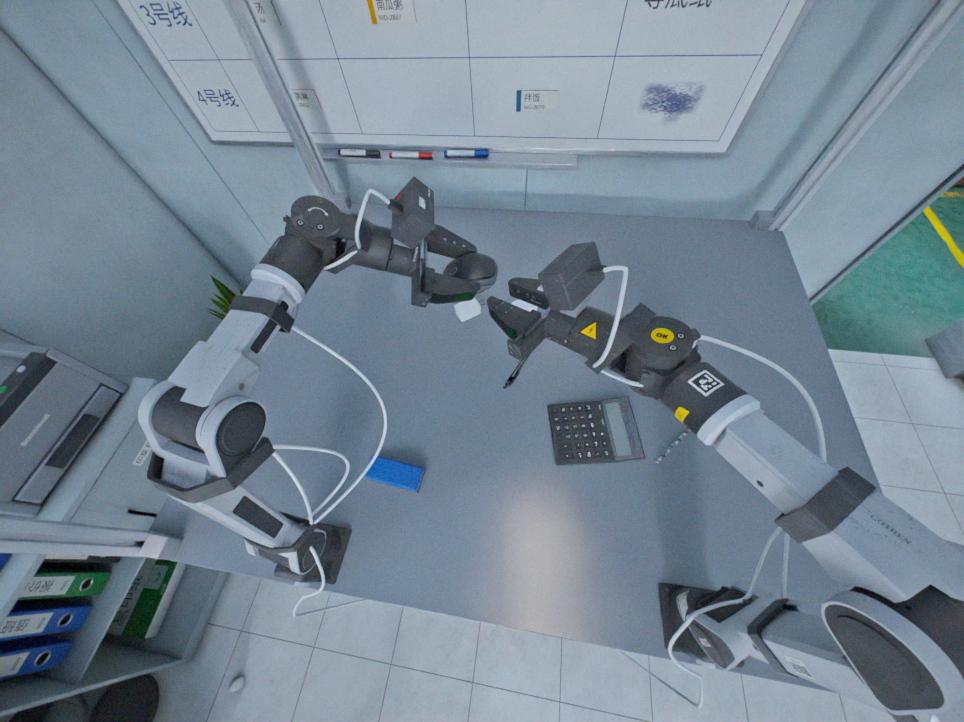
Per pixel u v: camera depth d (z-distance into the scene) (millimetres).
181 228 1573
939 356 1712
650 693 1200
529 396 775
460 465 710
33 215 1109
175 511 700
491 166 1047
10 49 1027
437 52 890
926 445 1536
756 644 384
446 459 718
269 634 1348
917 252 2063
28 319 1122
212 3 874
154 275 1481
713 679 1207
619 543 625
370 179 1245
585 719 1178
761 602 432
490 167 1050
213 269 1750
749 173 1036
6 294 1070
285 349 878
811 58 804
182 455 353
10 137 1045
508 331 470
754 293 874
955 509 1410
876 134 908
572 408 740
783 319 832
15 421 823
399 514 672
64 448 901
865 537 239
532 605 589
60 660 1010
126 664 1162
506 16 812
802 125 916
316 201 430
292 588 1418
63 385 902
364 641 1319
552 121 985
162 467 375
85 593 1053
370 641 1318
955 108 841
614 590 592
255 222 1508
